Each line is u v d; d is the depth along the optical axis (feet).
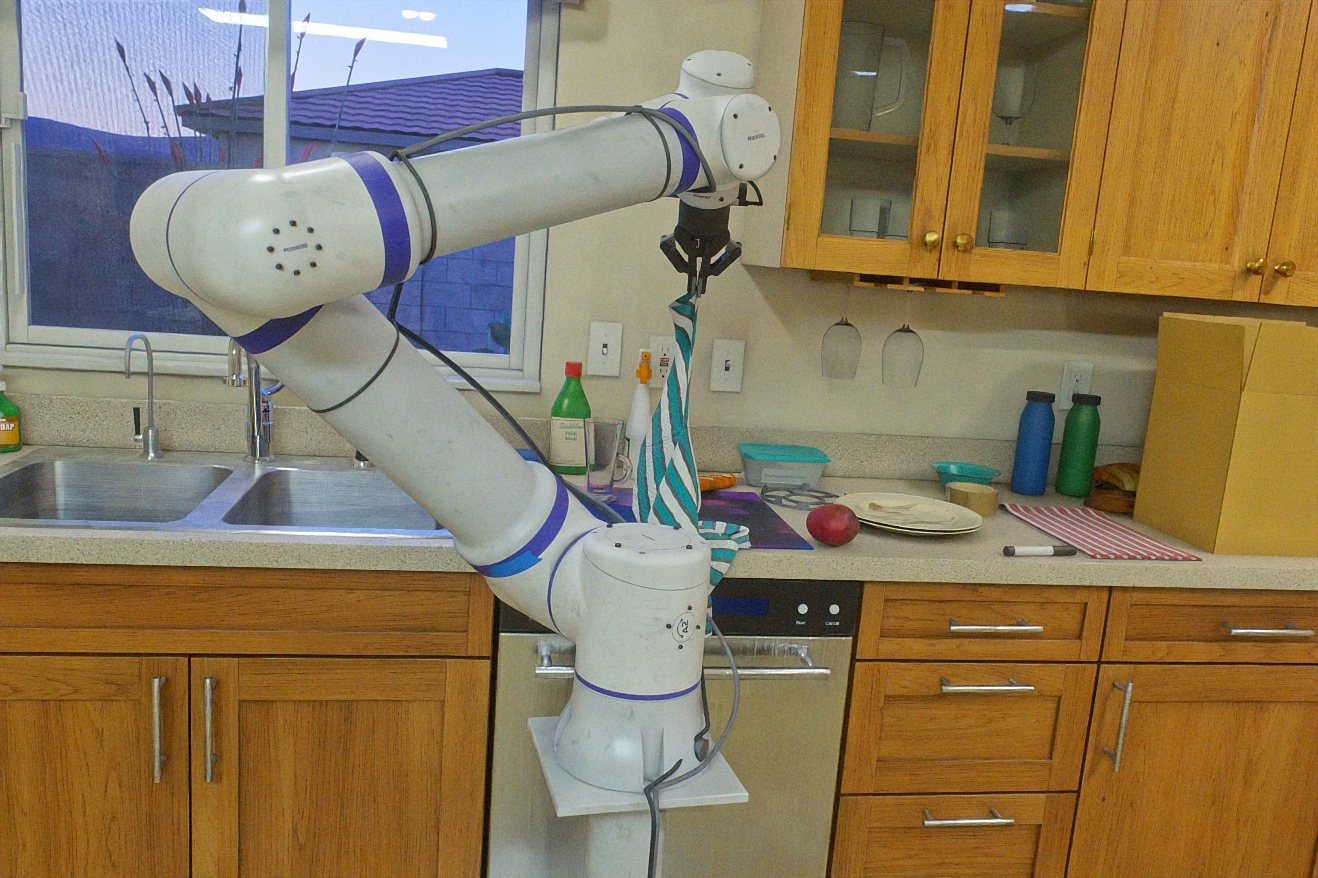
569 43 6.871
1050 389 7.895
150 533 5.084
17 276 6.706
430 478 3.954
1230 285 6.799
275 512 6.582
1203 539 6.346
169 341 7.002
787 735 5.834
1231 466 6.159
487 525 4.144
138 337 6.227
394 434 3.805
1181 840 6.460
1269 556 6.306
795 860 5.994
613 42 6.914
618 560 3.948
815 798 5.939
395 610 5.386
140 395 6.857
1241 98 6.569
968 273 6.495
